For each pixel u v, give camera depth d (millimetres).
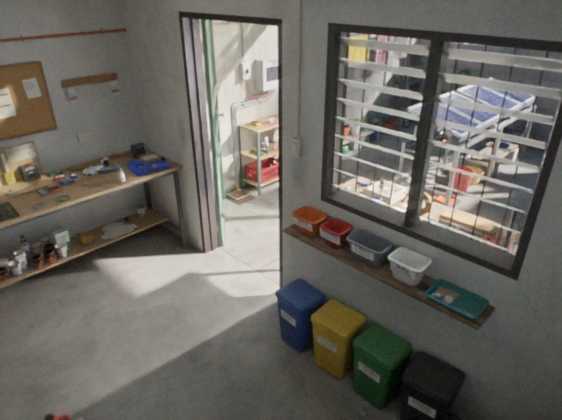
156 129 3958
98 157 3951
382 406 2580
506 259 2101
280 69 2624
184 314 3345
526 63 1760
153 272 3826
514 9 1656
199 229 4015
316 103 2513
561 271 1858
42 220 3770
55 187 3345
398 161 6147
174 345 3061
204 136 3616
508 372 2208
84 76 3633
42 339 3110
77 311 3375
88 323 3257
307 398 2671
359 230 2543
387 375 2424
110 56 3734
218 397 2678
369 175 5710
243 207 4914
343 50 2357
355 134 6454
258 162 4991
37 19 3253
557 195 1769
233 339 3112
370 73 6624
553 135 1706
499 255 2131
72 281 3711
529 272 1958
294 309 2812
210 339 3112
